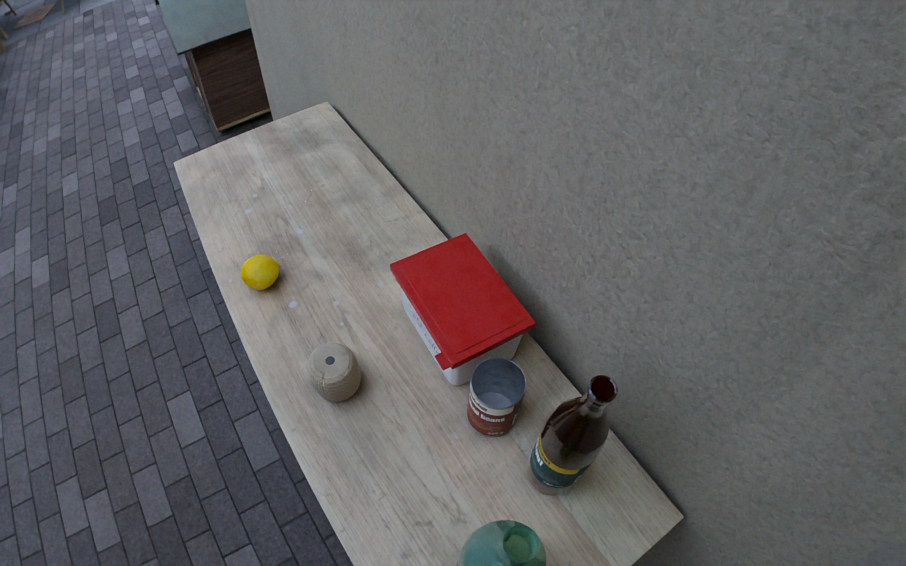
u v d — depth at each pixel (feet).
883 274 0.987
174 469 4.902
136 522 4.503
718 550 2.035
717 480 1.868
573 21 1.529
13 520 4.309
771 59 1.028
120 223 7.167
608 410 2.425
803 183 1.098
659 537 2.051
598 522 2.105
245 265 2.728
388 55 2.811
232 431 5.223
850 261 1.058
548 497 2.181
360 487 2.193
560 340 2.556
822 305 1.179
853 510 1.279
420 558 2.006
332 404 2.443
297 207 3.279
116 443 5.020
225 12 7.072
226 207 3.277
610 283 1.998
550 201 2.115
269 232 3.138
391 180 3.450
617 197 1.747
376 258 3.021
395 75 2.852
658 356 1.915
